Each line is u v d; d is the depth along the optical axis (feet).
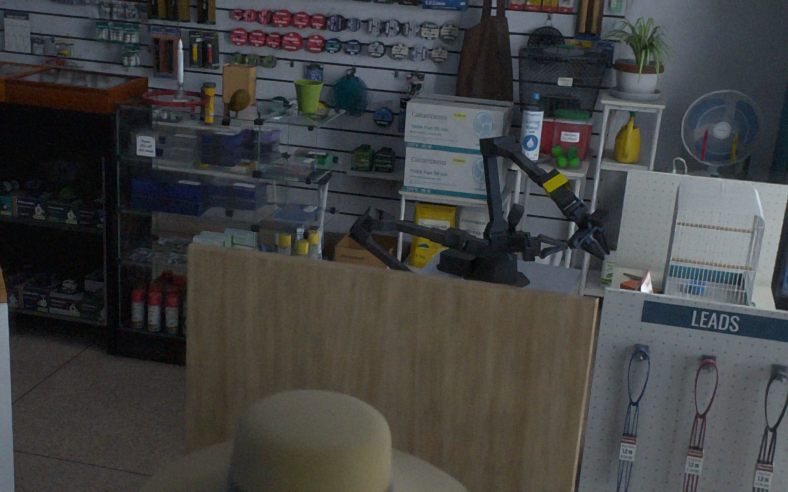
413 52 18.669
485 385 4.744
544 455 4.766
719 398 8.386
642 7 17.691
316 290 4.826
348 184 19.767
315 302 4.844
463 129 17.435
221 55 19.700
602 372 8.566
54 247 16.632
